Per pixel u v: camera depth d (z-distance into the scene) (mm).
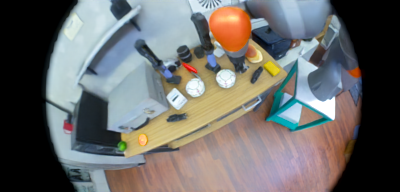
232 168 1005
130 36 451
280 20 134
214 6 502
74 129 293
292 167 769
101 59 432
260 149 1006
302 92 467
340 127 595
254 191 799
